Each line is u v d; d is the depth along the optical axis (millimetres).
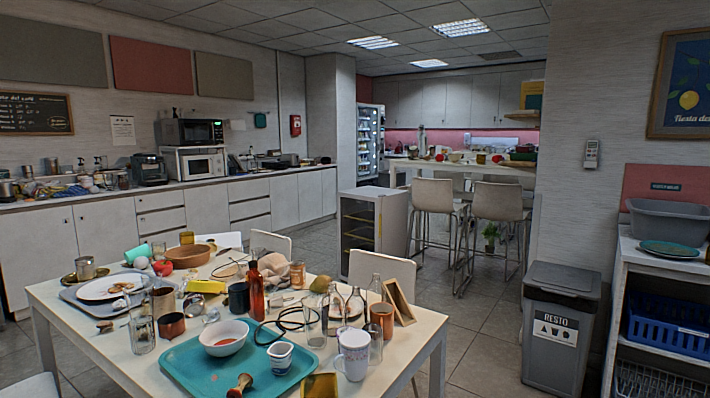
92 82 3276
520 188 2626
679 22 1683
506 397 1872
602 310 2046
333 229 5024
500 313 2727
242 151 4755
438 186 2933
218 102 4390
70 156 3225
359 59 5761
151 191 3316
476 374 2048
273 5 3255
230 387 916
